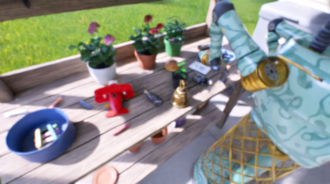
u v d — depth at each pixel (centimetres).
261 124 56.0
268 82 38.8
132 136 56.8
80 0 61.8
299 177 132.9
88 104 65.6
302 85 39.3
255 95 56.4
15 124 48.5
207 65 70.5
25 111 59.1
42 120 55.8
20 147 49.5
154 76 82.8
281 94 44.9
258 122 57.1
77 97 67.8
